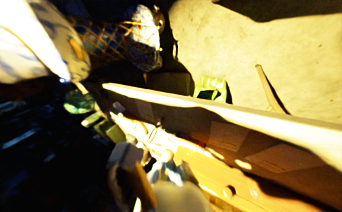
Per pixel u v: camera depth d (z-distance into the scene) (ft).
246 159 0.868
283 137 0.582
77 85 1.775
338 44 1.544
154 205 0.215
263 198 0.823
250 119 0.608
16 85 2.249
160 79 3.398
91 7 3.187
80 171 6.208
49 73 1.040
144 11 1.827
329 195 0.692
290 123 0.516
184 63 2.910
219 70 2.584
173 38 2.618
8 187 6.361
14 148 9.321
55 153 7.660
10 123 12.609
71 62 0.873
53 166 6.079
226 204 1.541
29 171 7.364
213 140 0.909
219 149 0.964
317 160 0.568
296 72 1.950
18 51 0.766
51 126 9.734
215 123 0.761
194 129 0.949
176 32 2.495
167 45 2.810
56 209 5.307
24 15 0.623
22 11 0.616
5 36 0.733
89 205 5.530
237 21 1.890
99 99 1.694
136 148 0.251
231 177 0.965
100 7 3.039
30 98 15.249
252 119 0.602
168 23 2.452
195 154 1.192
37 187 5.594
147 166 6.945
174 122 1.037
